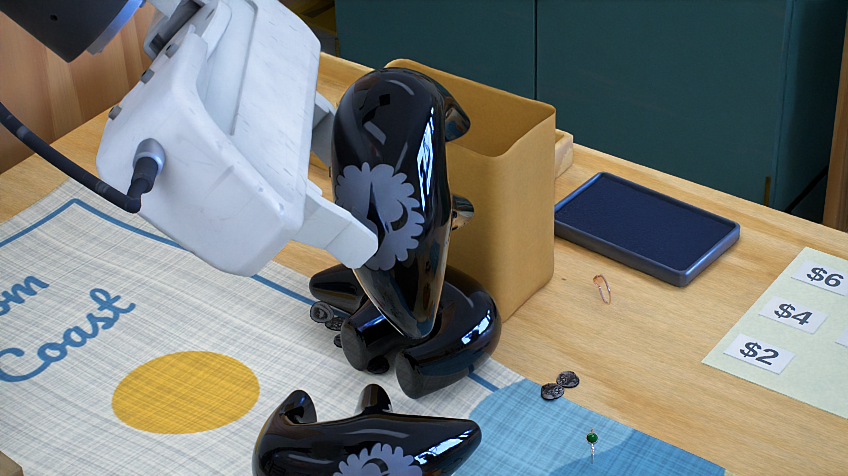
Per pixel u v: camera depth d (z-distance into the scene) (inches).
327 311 41.16
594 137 103.01
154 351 40.54
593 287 42.10
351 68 49.76
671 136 99.49
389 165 28.91
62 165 23.90
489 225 39.28
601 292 41.63
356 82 29.75
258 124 27.36
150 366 40.07
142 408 38.84
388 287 29.66
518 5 101.54
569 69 101.60
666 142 99.92
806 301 41.31
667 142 99.88
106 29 27.57
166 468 37.16
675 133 99.21
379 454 34.52
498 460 37.02
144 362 40.20
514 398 38.66
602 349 40.10
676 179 45.96
